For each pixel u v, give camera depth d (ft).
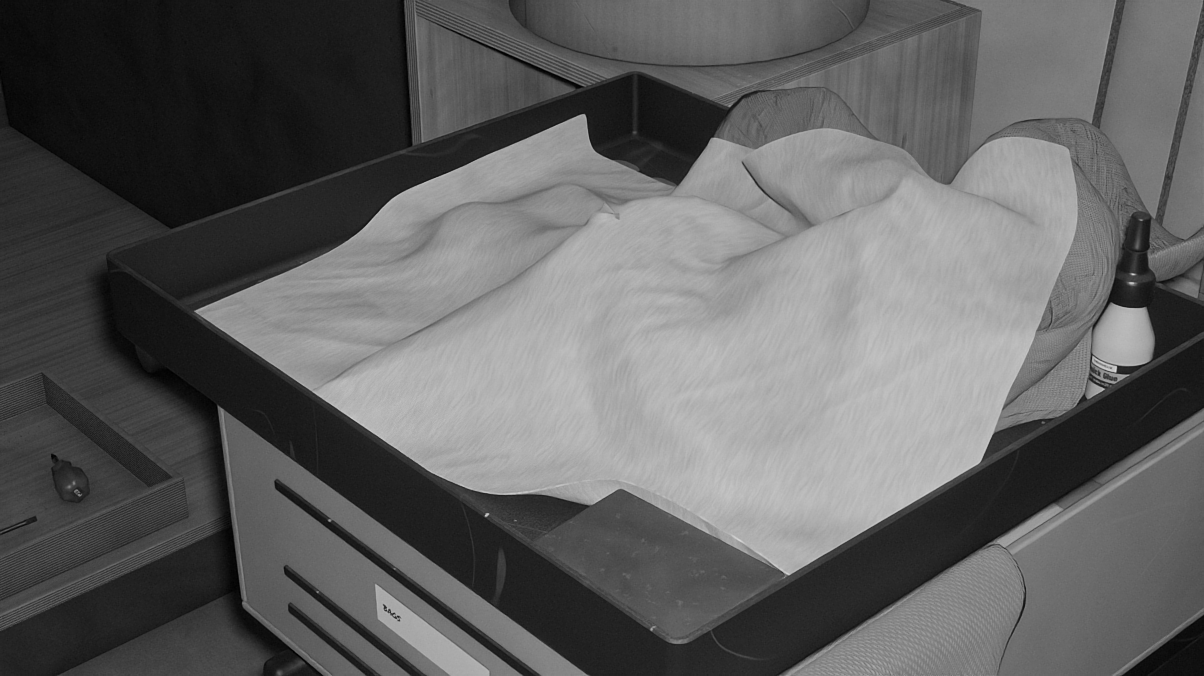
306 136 7.246
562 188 3.851
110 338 7.574
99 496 6.585
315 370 3.382
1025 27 5.489
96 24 8.285
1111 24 5.277
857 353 3.029
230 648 6.420
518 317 3.196
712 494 3.016
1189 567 3.403
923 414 2.988
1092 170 3.582
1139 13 5.259
